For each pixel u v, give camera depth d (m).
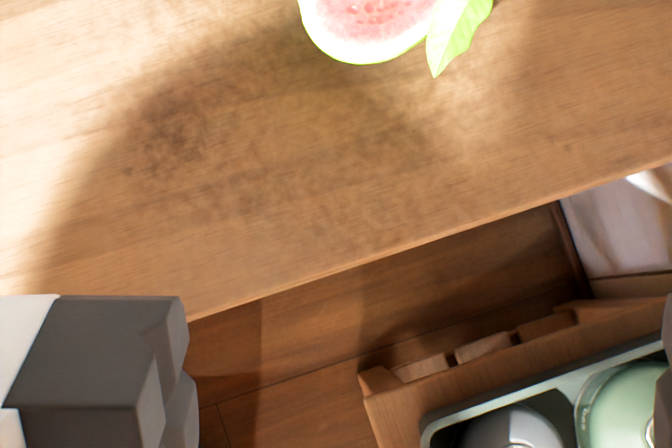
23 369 0.084
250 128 0.587
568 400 0.977
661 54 0.594
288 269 0.583
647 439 0.892
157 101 0.587
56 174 0.584
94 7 0.590
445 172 0.587
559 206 1.465
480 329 1.482
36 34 0.588
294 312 1.478
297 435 1.468
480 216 0.586
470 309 1.483
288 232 0.584
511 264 1.488
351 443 1.469
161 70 0.588
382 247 0.584
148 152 0.585
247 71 0.589
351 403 1.472
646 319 0.985
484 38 0.593
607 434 0.907
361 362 1.476
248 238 0.583
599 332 0.984
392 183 0.587
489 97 0.591
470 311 1.483
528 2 0.594
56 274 0.580
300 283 0.586
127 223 0.583
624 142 0.590
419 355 1.478
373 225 0.585
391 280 1.484
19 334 0.088
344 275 1.483
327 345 1.476
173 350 0.092
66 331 0.088
